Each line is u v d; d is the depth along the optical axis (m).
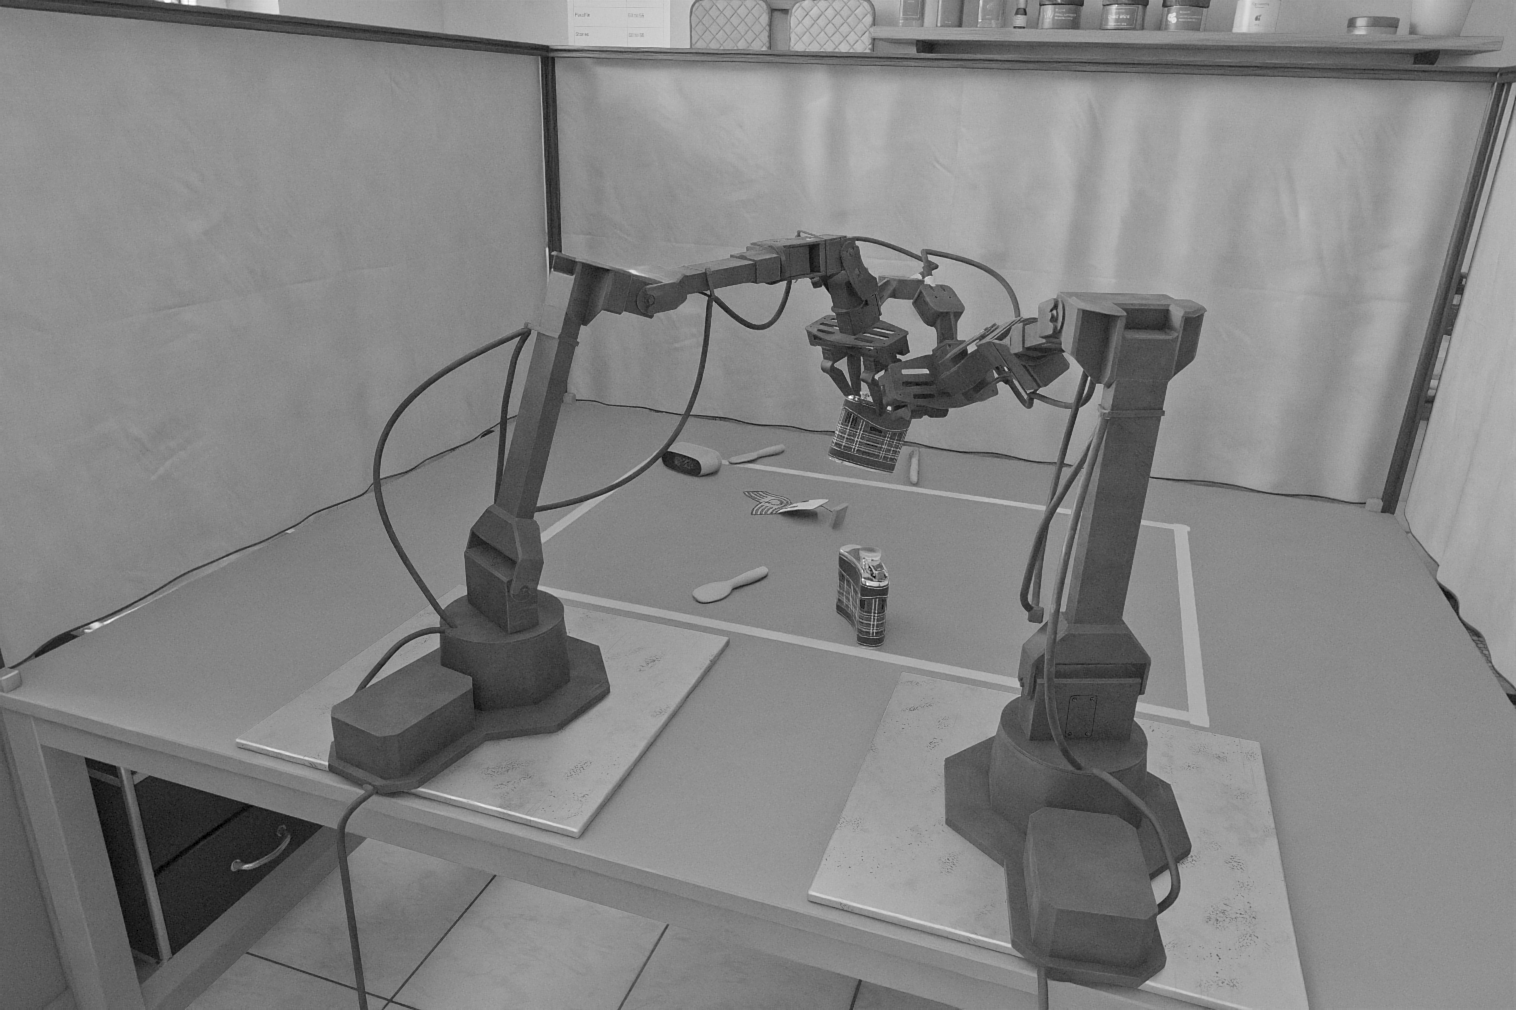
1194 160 1.614
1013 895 0.806
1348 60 1.978
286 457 1.432
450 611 1.054
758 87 1.791
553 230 1.975
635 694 1.073
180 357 1.252
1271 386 1.687
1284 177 1.589
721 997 1.592
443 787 0.920
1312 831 0.919
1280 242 1.620
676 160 1.879
